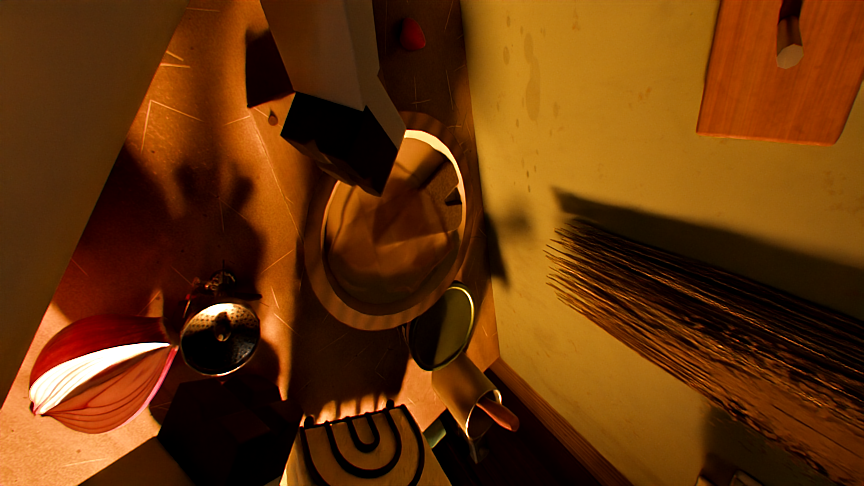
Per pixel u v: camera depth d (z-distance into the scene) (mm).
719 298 216
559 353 433
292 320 333
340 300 179
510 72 325
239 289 294
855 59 138
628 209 271
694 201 227
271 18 51
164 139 236
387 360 430
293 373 351
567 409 468
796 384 189
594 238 297
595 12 236
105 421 216
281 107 260
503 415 374
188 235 260
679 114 215
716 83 180
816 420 180
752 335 203
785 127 164
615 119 252
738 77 171
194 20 228
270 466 56
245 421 53
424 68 347
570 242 316
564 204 329
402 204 186
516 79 322
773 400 199
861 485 174
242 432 50
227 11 238
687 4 191
